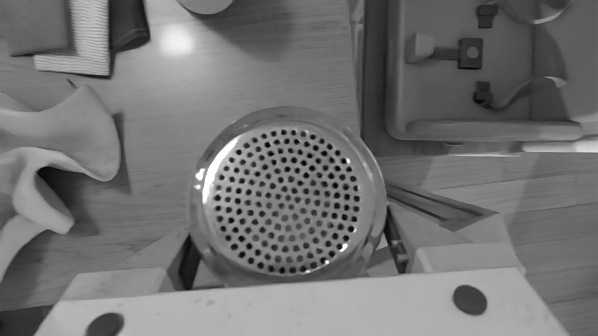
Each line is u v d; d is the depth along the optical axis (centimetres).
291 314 6.2
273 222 10.2
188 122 36.2
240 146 10.7
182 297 6.6
